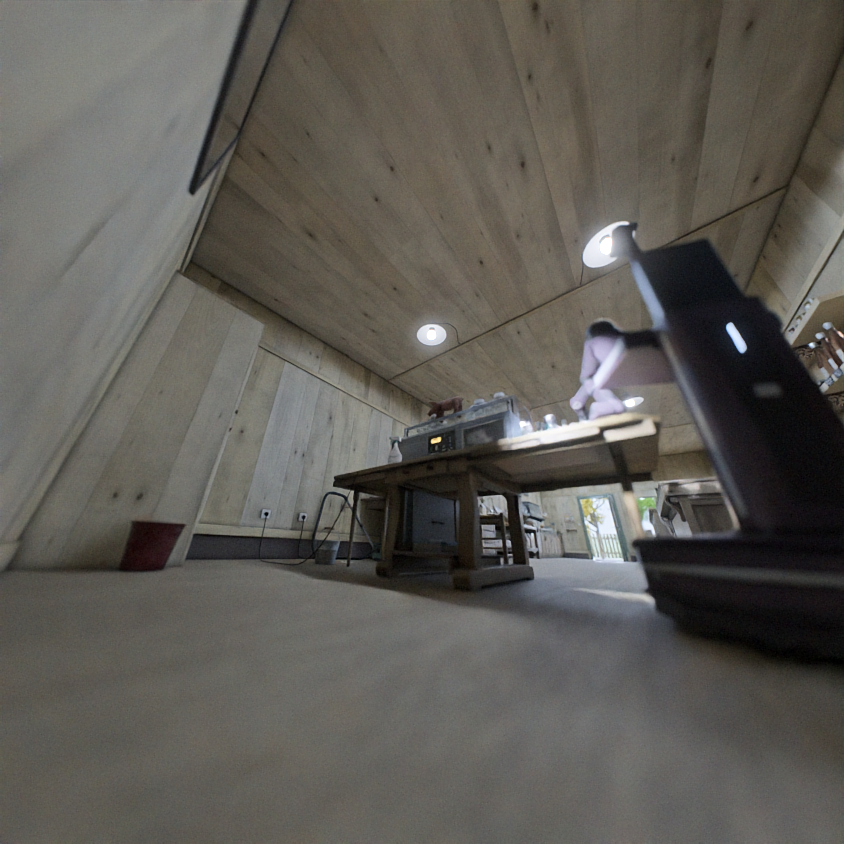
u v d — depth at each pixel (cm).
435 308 319.1
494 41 146.0
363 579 148.3
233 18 70.0
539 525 979.8
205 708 31.6
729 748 29.2
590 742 29.0
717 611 64.7
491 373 445.8
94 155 42.2
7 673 37.0
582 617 85.3
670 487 221.5
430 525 177.8
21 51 24.8
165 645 48.7
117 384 162.6
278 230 239.1
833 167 169.1
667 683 43.5
